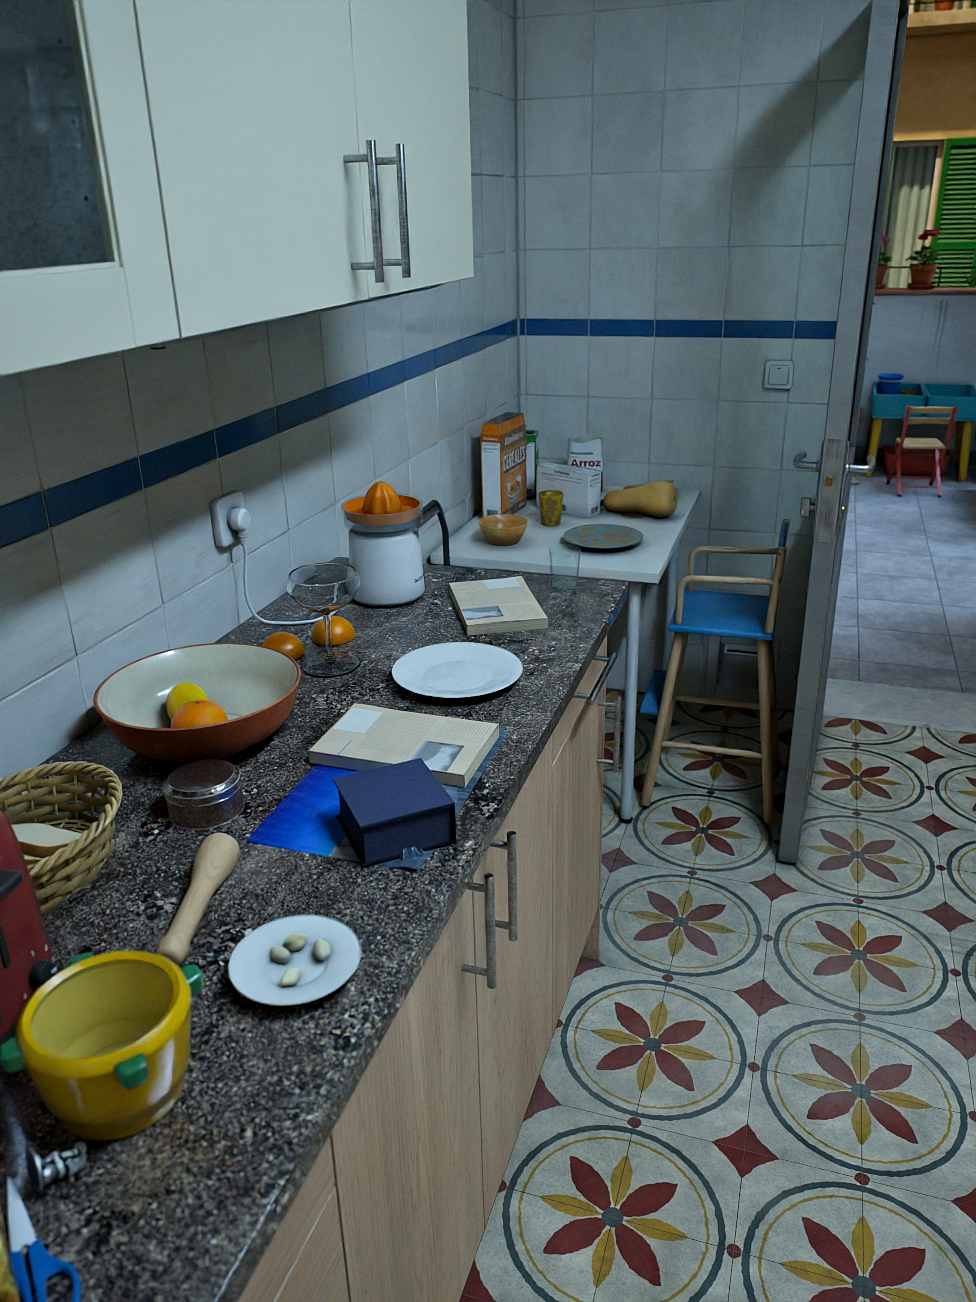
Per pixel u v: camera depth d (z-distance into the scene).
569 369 3.176
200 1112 0.809
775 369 2.966
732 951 2.298
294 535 1.947
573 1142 1.840
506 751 1.334
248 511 1.779
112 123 0.873
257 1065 0.852
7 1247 0.696
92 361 1.364
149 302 0.944
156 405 1.504
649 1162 1.797
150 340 0.951
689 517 2.924
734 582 2.560
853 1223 1.681
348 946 0.964
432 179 1.554
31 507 1.285
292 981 0.923
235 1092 0.827
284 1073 0.844
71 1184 0.752
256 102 1.078
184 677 1.465
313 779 1.279
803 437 3.032
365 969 0.957
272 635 1.634
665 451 3.179
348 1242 0.993
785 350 2.954
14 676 1.287
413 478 2.490
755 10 2.658
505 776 1.276
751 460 3.106
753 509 3.162
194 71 0.972
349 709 1.412
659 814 2.821
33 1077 0.757
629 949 2.313
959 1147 1.810
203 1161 0.767
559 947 1.850
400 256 1.470
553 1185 1.760
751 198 2.830
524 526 2.648
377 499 1.785
